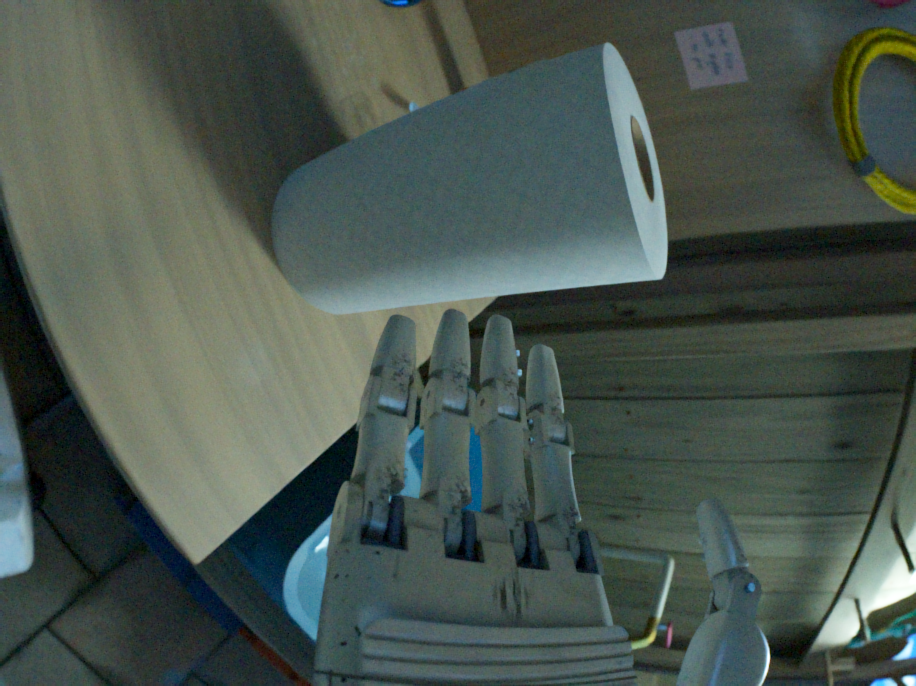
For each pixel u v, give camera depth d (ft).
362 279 0.851
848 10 0.885
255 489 0.857
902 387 1.443
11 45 0.390
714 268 1.634
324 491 1.696
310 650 2.037
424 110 0.717
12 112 0.430
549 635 0.274
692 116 1.472
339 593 0.262
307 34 0.988
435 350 0.493
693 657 0.302
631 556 2.656
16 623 1.617
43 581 1.925
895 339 1.243
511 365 0.518
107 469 2.563
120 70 0.599
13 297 2.027
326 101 1.055
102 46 0.554
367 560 0.279
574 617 0.304
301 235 0.864
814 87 1.136
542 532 0.379
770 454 2.023
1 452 1.330
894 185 0.960
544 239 0.617
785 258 1.451
